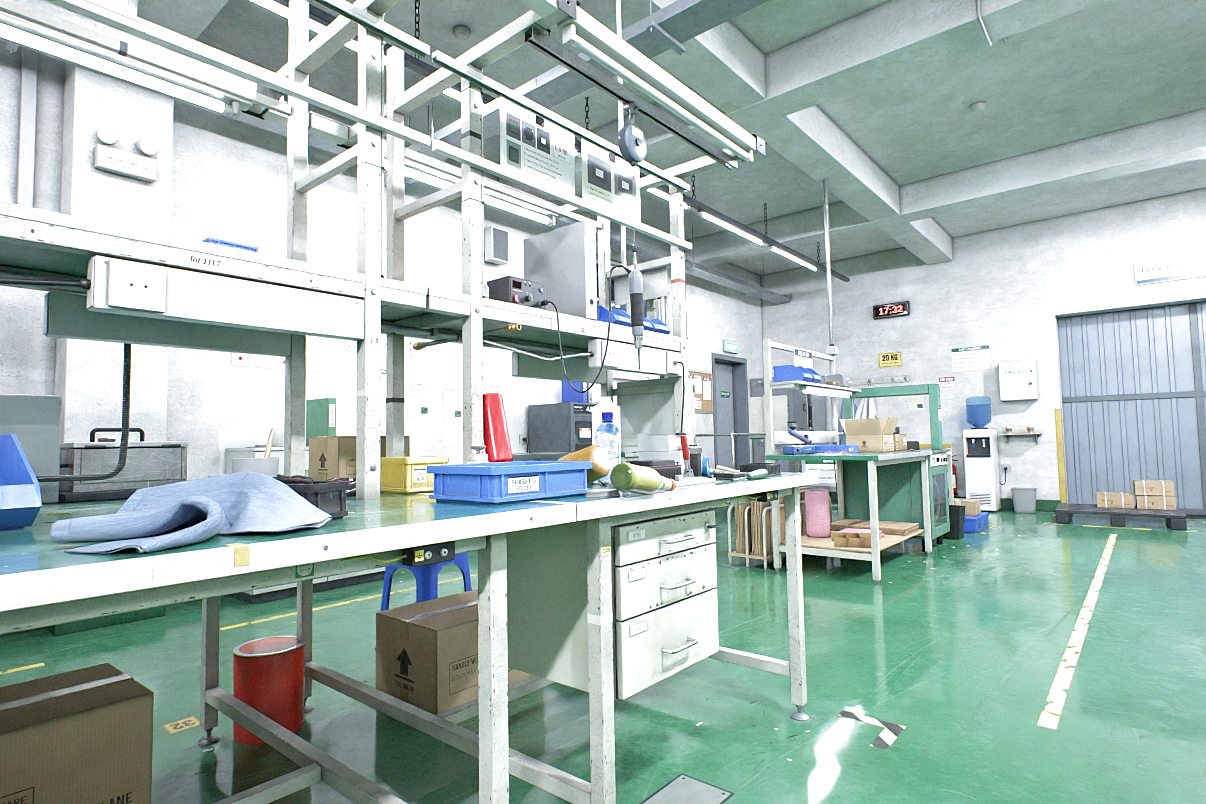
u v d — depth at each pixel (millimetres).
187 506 861
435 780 1768
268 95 1831
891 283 8755
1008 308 7861
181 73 1545
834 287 9260
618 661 1426
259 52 4136
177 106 3997
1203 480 6879
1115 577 4080
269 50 4117
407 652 2258
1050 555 4851
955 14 3530
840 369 9165
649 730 2049
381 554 1000
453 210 5574
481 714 1154
